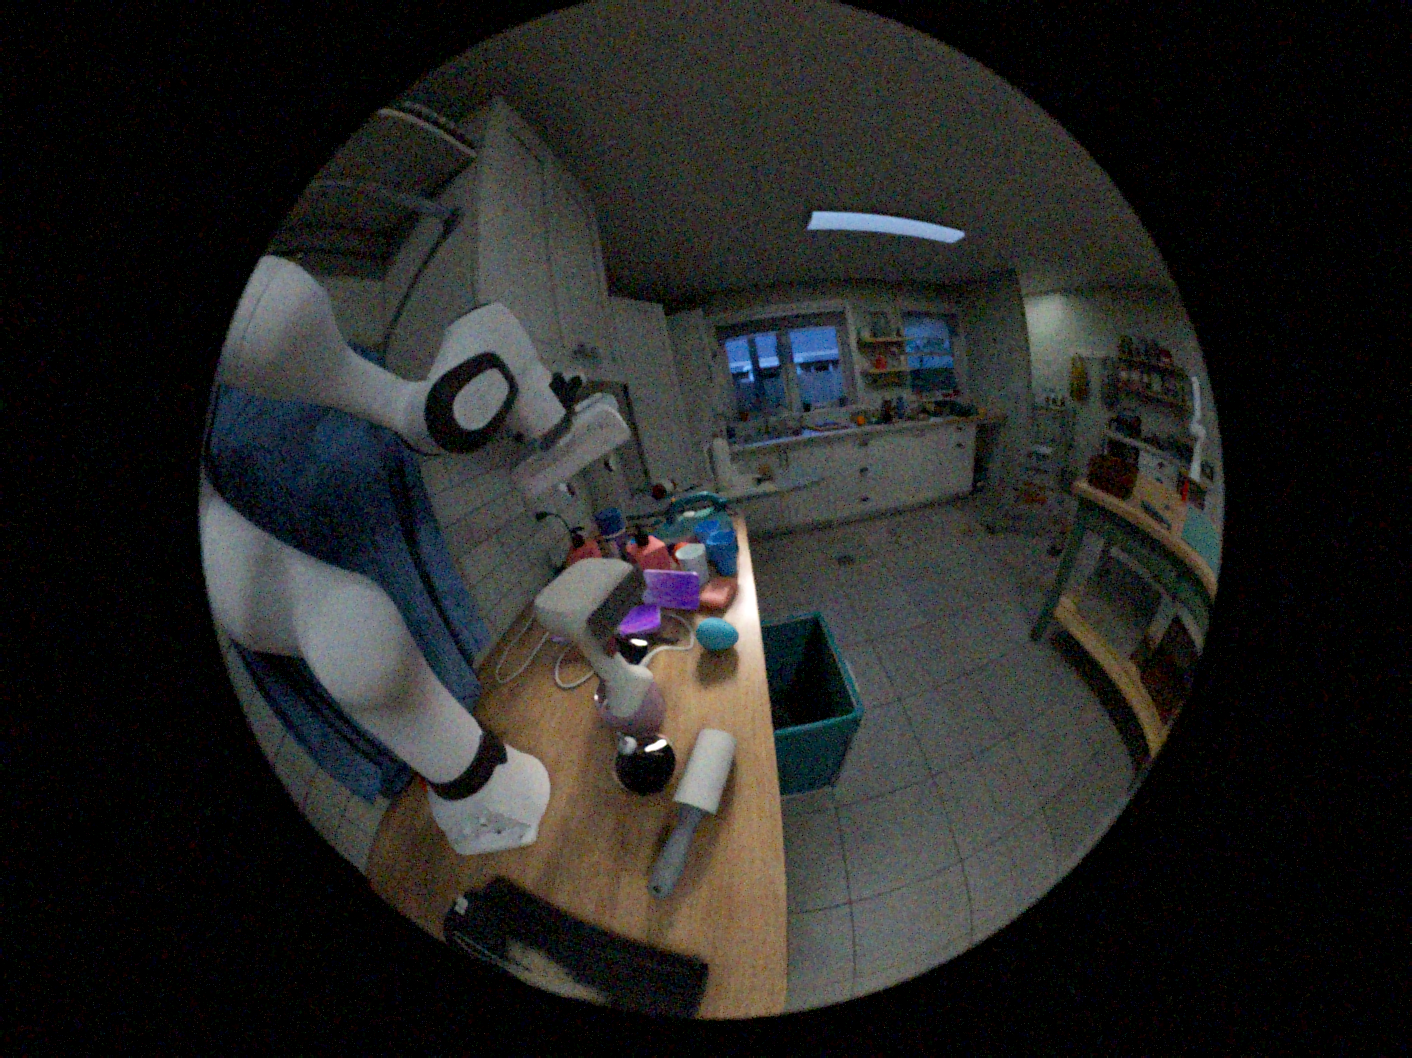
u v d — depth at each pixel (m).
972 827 0.318
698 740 0.288
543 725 0.352
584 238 0.651
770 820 0.202
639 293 2.092
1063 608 0.735
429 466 0.451
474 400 0.214
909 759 0.706
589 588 0.260
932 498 2.428
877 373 2.586
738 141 0.588
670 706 0.383
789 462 2.388
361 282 0.192
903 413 2.414
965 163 0.386
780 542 2.571
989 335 1.933
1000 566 1.445
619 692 0.318
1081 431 1.535
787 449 2.350
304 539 0.142
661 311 1.593
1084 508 0.584
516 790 0.200
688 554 0.715
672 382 1.728
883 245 1.487
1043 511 1.749
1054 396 1.805
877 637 1.350
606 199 0.837
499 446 0.688
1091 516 0.542
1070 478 1.739
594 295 0.733
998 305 1.637
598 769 0.284
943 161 0.447
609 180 0.713
